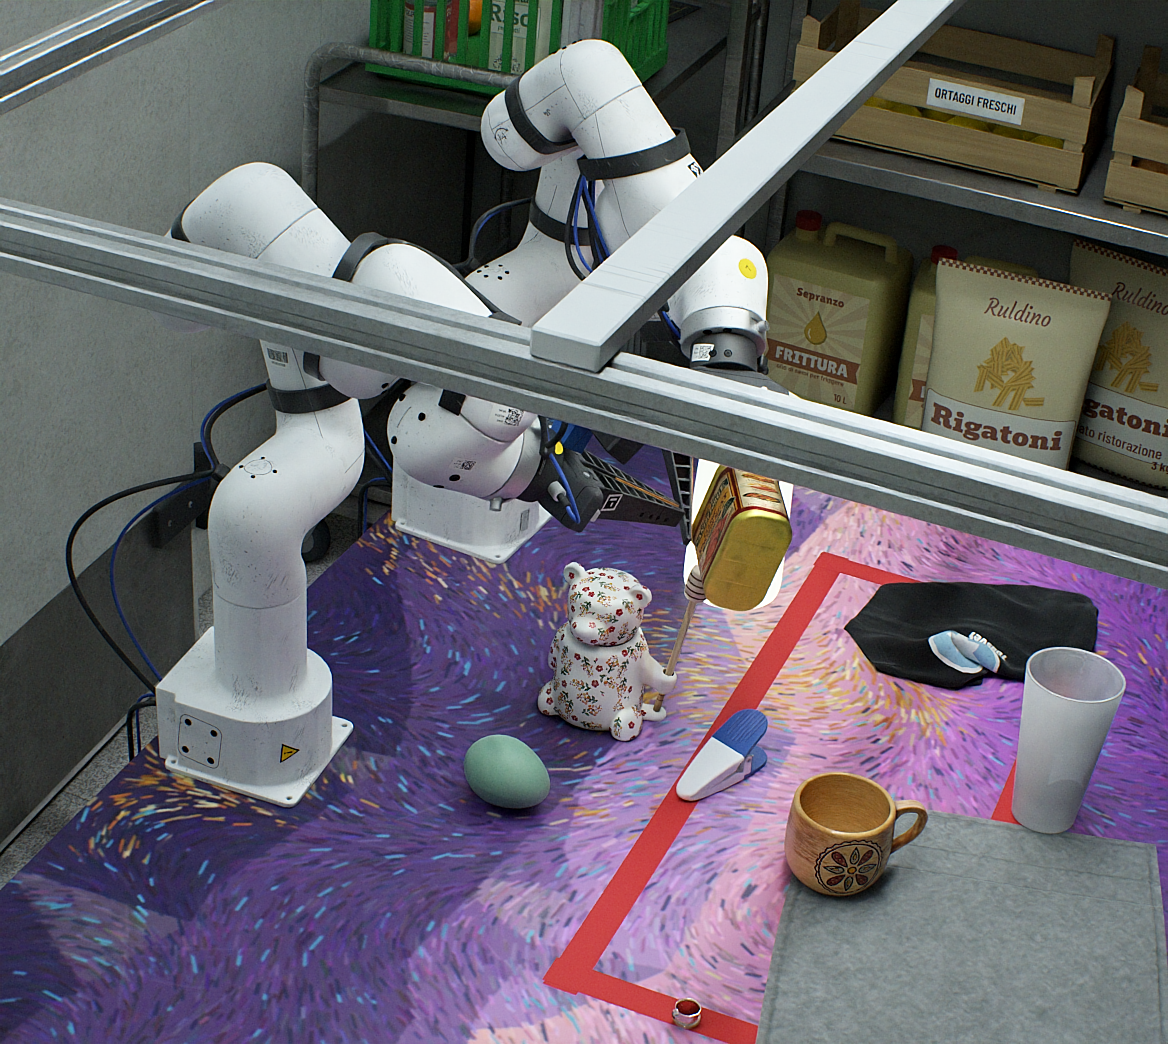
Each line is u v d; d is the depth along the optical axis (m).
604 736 1.840
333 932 1.590
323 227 1.505
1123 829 1.775
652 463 2.273
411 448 1.502
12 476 2.550
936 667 1.950
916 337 3.565
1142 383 3.492
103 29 1.368
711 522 1.710
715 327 1.794
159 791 1.719
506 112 1.861
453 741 1.815
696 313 1.808
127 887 1.611
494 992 1.548
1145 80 3.368
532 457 1.545
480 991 1.547
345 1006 1.520
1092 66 3.410
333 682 1.876
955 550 2.165
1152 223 3.172
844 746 1.853
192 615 3.147
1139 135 3.140
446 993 1.542
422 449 1.498
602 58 1.806
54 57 1.323
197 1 1.483
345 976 1.548
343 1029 1.499
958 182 3.240
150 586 2.989
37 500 2.624
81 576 2.783
